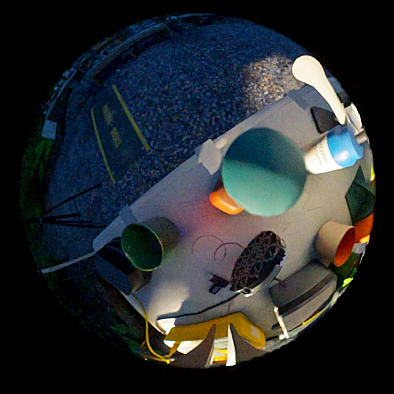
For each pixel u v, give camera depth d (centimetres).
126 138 117.4
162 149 109.1
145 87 116.3
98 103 135.4
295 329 9.7
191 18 78.6
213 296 24.4
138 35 79.4
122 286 22.1
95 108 136.3
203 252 25.1
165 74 111.0
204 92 100.7
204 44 101.1
